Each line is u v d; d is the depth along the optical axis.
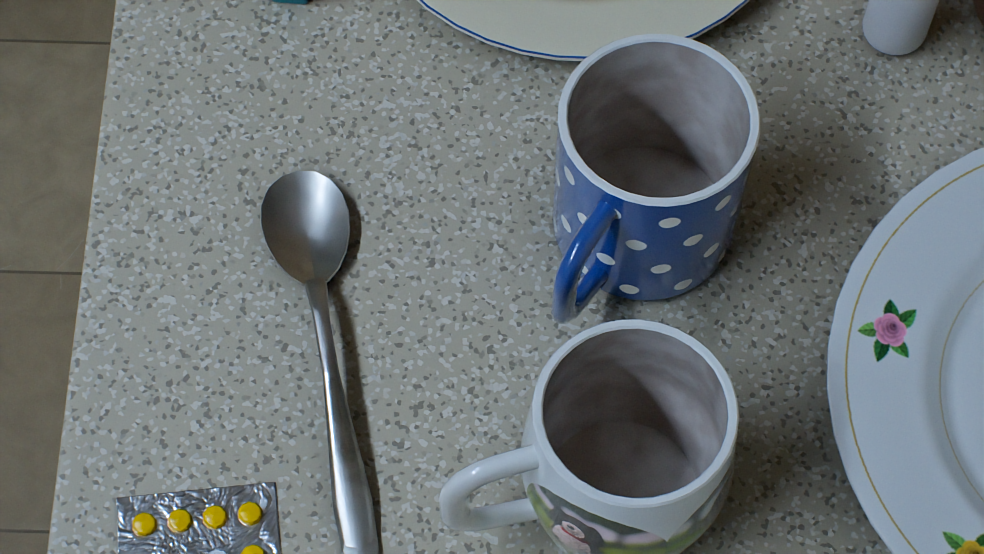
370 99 0.975
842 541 0.883
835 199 0.955
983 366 0.912
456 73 0.982
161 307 0.927
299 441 0.900
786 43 0.992
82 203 1.977
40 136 2.008
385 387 0.911
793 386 0.914
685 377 0.852
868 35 0.983
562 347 0.816
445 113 0.972
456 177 0.957
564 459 0.890
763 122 0.972
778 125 0.972
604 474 0.888
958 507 0.871
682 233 0.870
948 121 0.974
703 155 0.942
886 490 0.871
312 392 0.910
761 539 0.883
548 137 0.967
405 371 0.915
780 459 0.899
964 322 0.920
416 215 0.949
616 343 0.837
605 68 0.887
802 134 0.970
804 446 0.902
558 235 0.930
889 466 0.876
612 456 0.891
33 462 1.862
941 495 0.873
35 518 1.839
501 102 0.975
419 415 0.906
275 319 0.925
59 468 0.893
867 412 0.887
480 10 0.977
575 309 0.887
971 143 0.969
